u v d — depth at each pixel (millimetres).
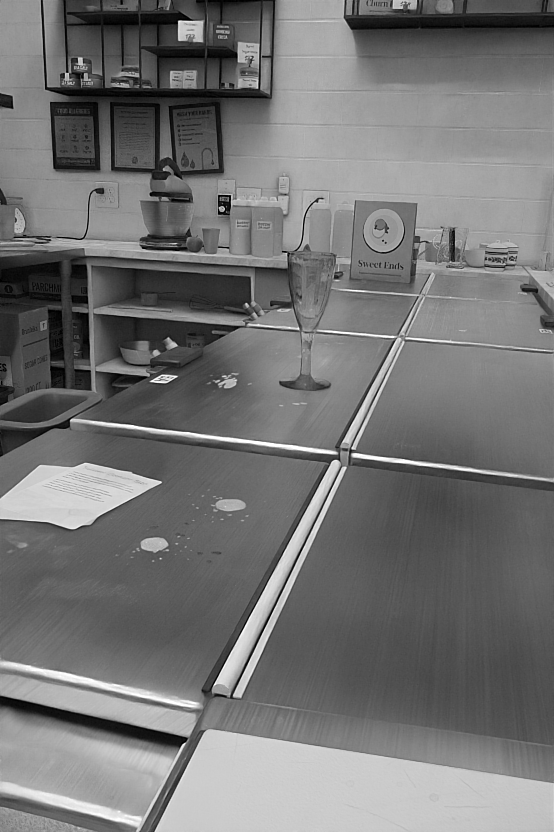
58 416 892
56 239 3324
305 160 3115
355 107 3007
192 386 962
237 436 770
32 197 3475
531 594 481
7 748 366
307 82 3027
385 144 3018
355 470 688
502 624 445
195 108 3153
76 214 3443
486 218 2999
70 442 730
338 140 3059
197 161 3215
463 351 1269
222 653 403
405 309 1737
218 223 3285
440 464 716
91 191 3282
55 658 395
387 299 1900
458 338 1390
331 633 428
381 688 382
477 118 2905
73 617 433
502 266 2657
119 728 383
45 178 3432
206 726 310
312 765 259
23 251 2649
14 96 3359
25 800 339
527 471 705
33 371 2867
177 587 471
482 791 245
